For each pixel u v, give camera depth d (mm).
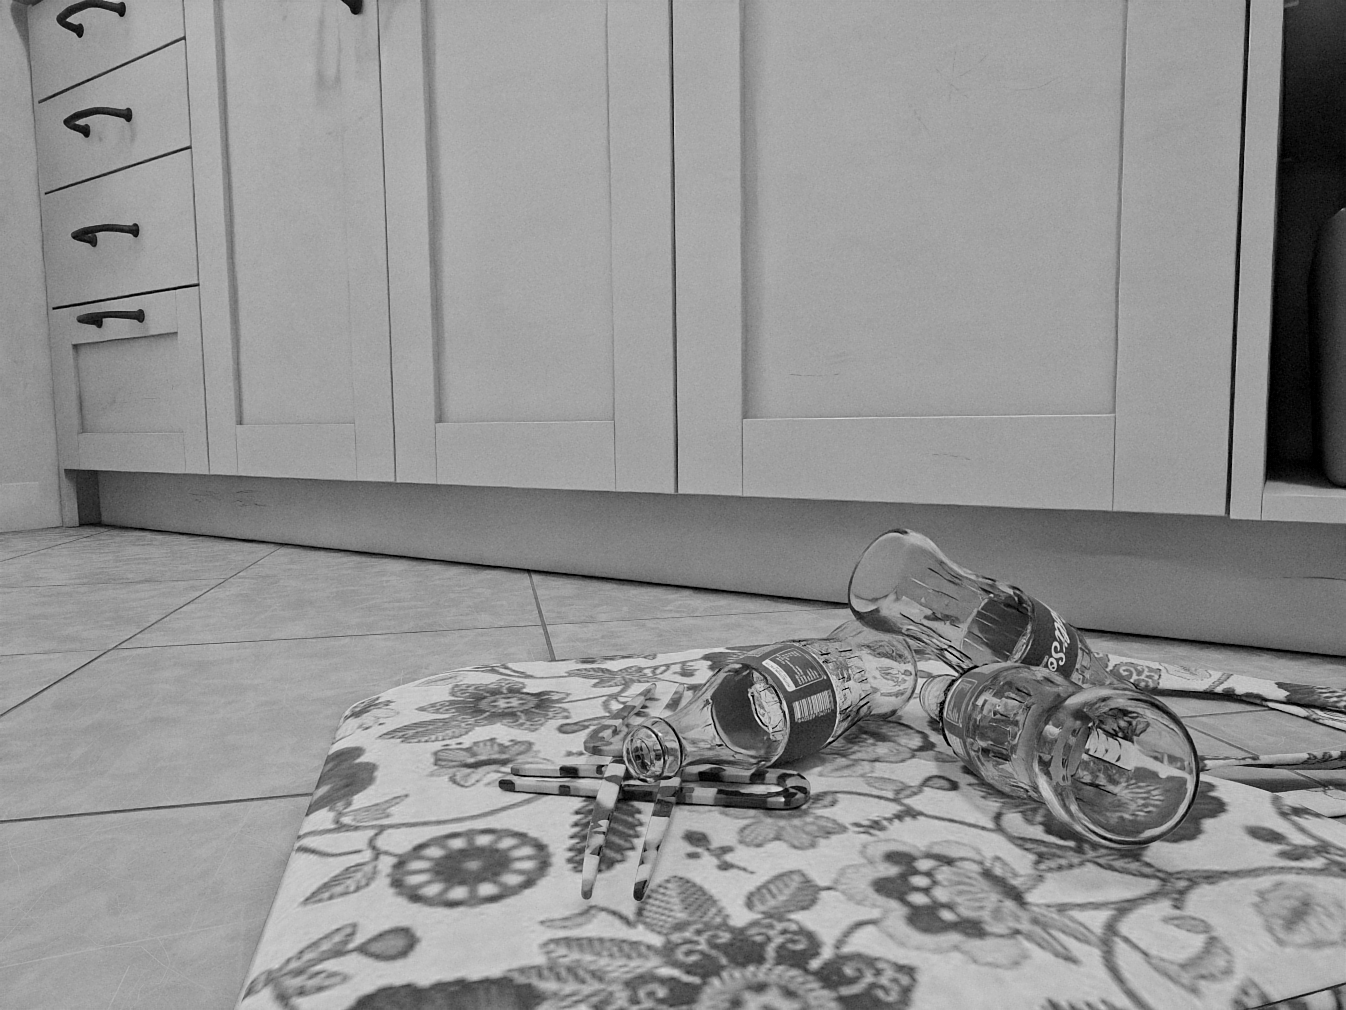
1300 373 1046
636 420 886
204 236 1266
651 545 956
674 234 853
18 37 1519
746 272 817
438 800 374
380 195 1062
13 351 1530
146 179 1337
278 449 1211
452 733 453
